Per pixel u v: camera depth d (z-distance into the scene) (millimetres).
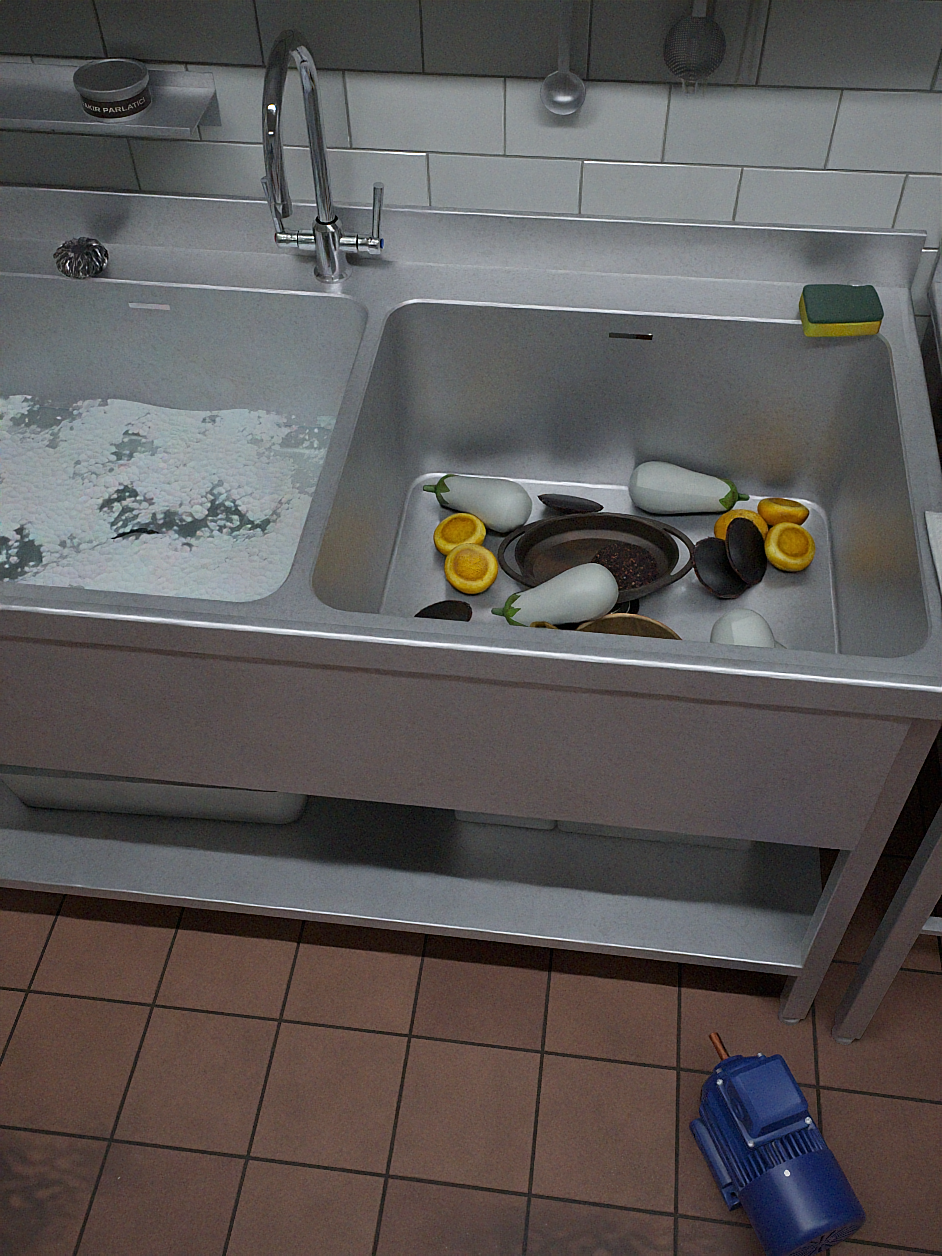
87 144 1655
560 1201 1731
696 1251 1686
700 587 1710
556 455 1818
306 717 1397
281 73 1344
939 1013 1895
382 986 1941
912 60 1433
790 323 1606
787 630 1656
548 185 1609
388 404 1678
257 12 1490
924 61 1432
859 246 1604
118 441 1800
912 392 1503
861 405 1653
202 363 1780
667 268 1665
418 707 1354
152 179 1680
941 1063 1845
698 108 1506
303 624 1280
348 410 1506
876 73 1449
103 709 1439
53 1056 1881
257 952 1983
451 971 1954
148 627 1298
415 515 1816
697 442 1766
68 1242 1712
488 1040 1881
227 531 1692
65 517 1715
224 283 1687
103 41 1545
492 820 1884
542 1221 1714
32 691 1430
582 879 1832
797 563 1699
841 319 1558
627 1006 1911
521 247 1669
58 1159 1783
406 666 1290
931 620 1266
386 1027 1897
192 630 1291
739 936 1767
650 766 1381
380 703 1357
